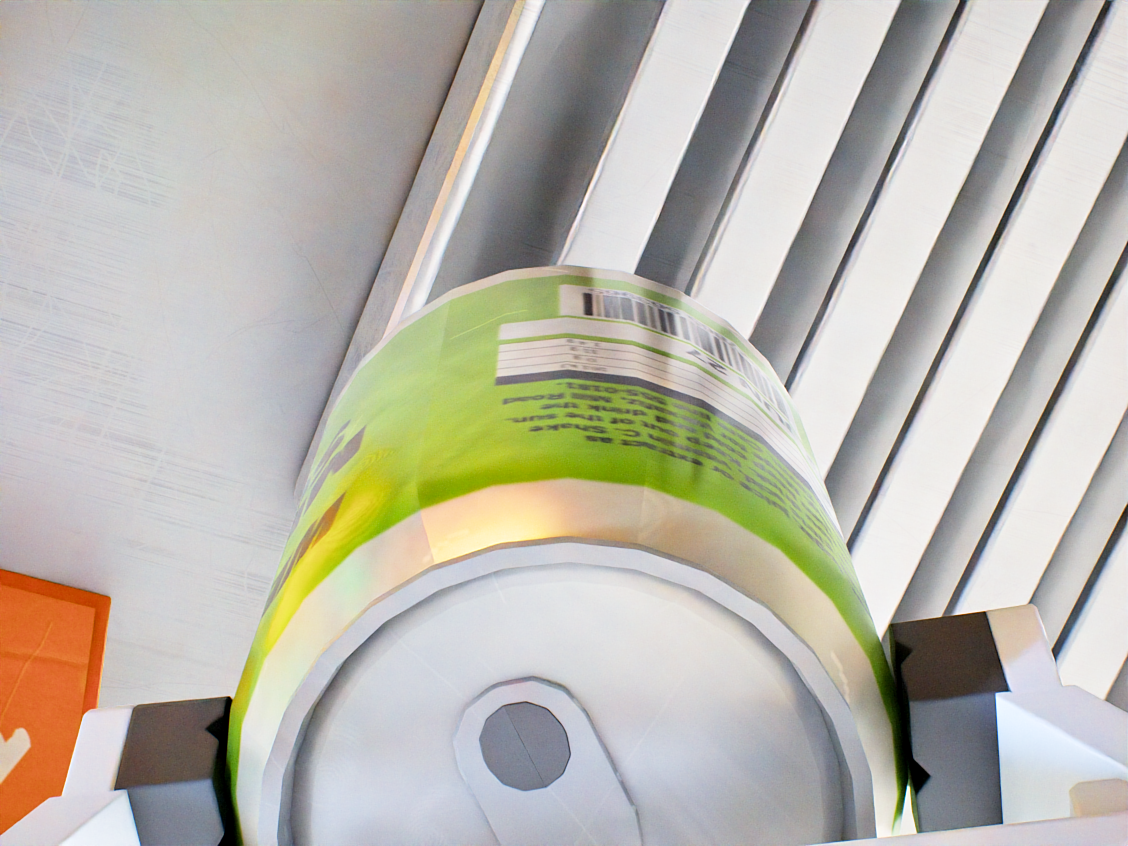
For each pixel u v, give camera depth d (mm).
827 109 379
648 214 380
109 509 408
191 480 408
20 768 384
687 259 404
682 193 399
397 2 382
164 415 403
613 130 374
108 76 379
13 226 386
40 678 397
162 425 403
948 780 250
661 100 373
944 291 414
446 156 376
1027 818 248
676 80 373
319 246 396
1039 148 389
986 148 405
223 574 416
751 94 394
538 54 385
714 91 393
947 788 251
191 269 394
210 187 389
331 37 383
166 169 386
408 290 378
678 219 400
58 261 389
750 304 390
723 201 385
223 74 382
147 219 389
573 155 393
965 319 398
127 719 260
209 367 401
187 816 251
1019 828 213
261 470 410
